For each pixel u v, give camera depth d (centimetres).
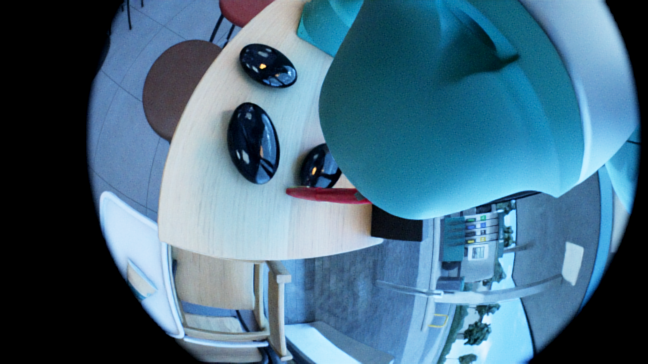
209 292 19.1
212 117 11.7
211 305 15.8
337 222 22.3
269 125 15.1
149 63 29.0
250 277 36.3
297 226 17.1
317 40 25.6
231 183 12.3
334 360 30.2
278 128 18.4
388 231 25.8
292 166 18.9
